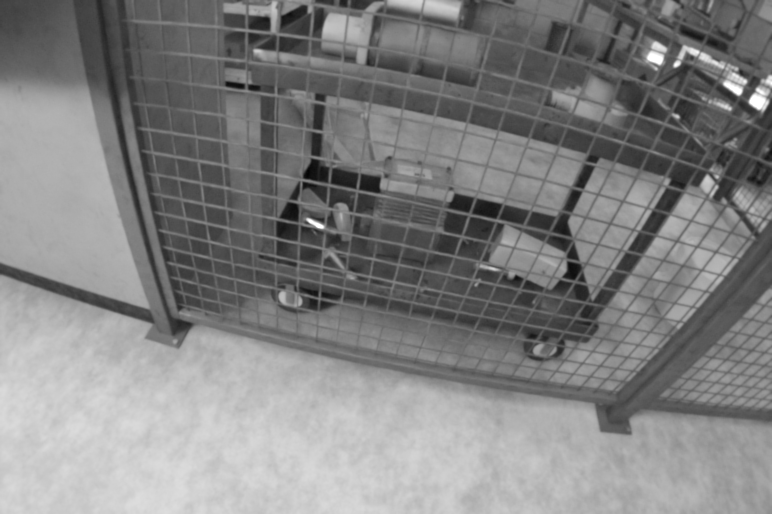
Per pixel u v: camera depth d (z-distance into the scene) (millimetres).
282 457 917
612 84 800
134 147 724
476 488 921
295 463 912
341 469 918
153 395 969
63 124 699
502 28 4461
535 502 904
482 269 1229
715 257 1414
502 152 2270
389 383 1116
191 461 867
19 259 1020
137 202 813
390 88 727
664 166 729
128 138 712
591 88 832
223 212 1431
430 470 945
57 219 878
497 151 2269
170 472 837
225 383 1036
